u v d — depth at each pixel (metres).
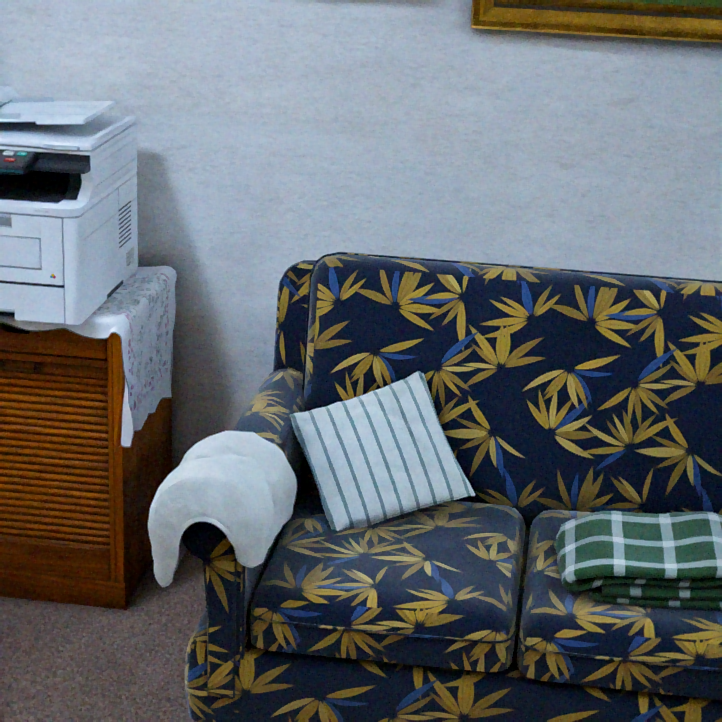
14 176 3.605
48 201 3.394
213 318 3.964
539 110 3.680
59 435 3.631
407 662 2.950
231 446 3.008
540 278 3.375
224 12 3.712
